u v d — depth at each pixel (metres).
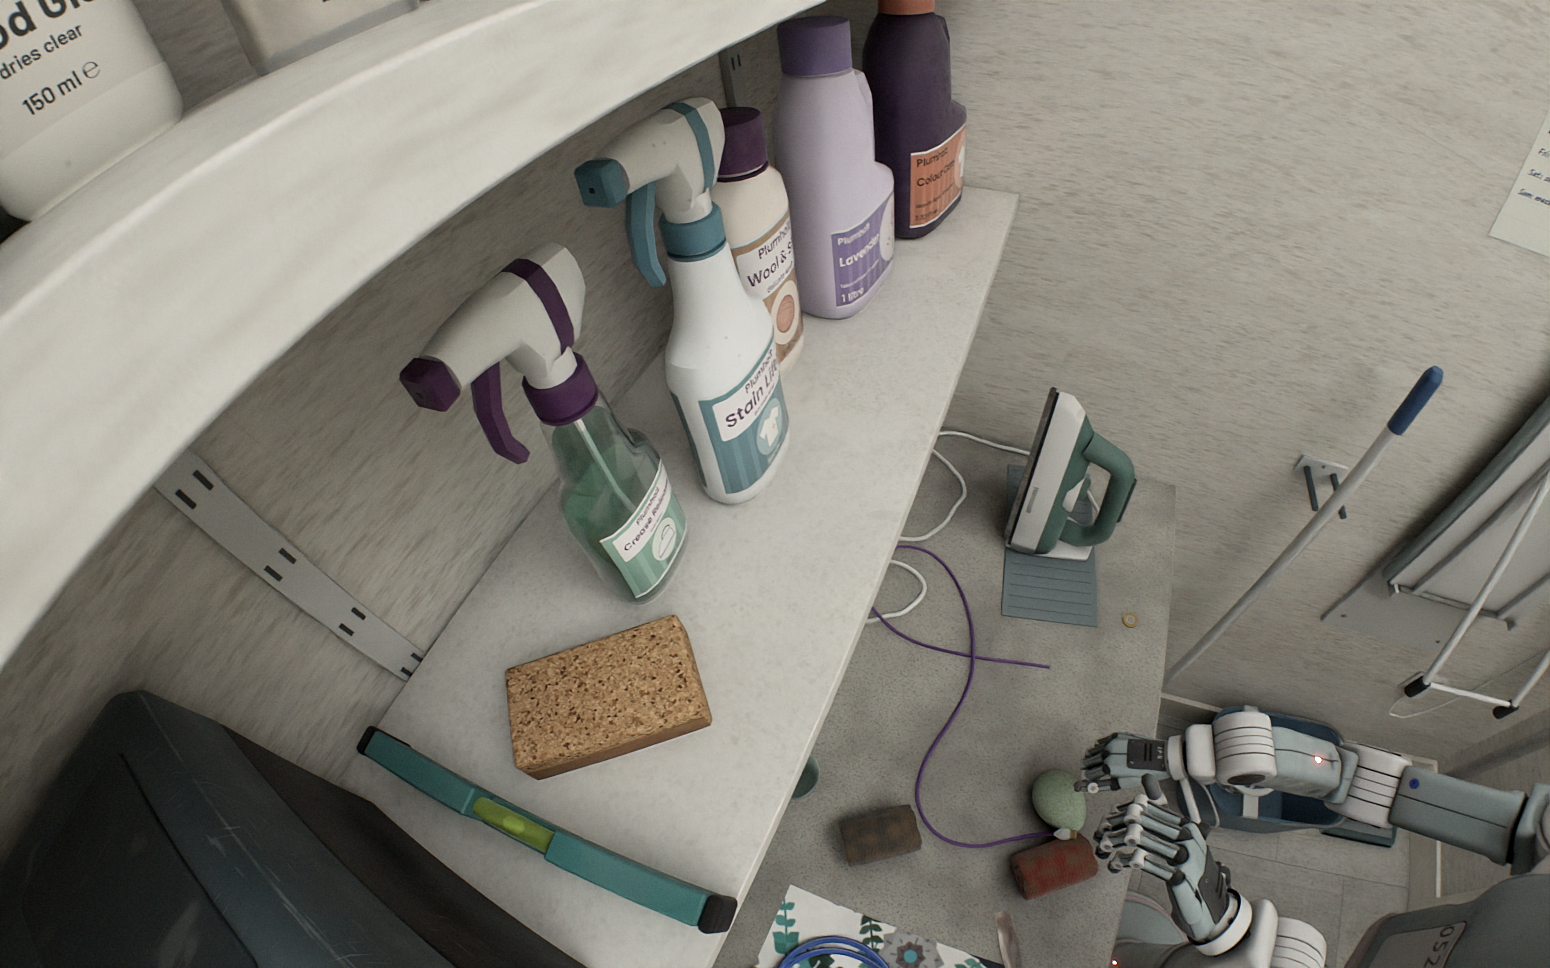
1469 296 0.489
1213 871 0.283
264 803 0.172
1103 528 0.792
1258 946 0.250
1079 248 0.714
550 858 0.246
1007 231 0.638
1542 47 0.290
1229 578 1.019
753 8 0.096
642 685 0.313
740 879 0.269
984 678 0.761
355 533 0.312
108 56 0.080
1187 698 1.397
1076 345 0.823
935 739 0.717
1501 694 0.861
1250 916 0.266
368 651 0.322
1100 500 0.919
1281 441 0.767
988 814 0.649
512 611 0.383
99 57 0.078
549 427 0.453
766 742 0.315
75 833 0.122
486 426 0.236
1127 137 0.586
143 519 0.196
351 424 0.296
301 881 0.139
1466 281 0.481
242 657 0.252
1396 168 0.454
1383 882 1.052
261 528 0.246
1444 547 0.674
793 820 0.671
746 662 0.347
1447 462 0.638
